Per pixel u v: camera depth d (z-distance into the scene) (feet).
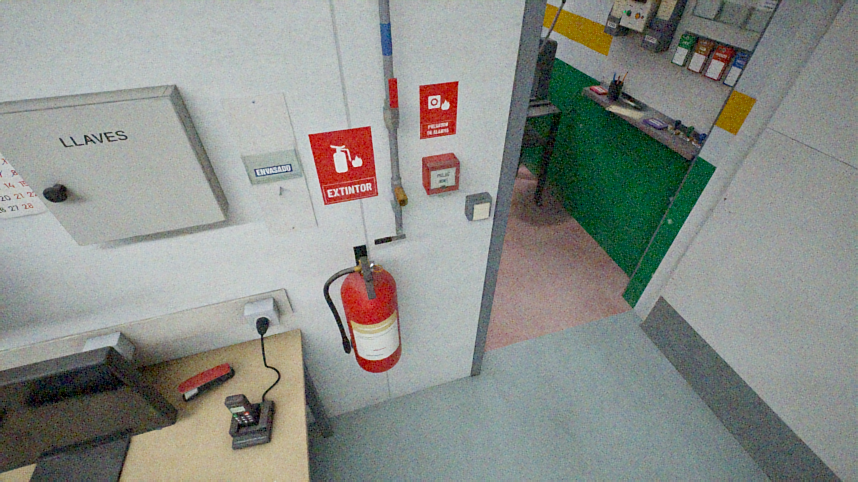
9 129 2.140
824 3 3.876
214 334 4.005
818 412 4.504
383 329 3.780
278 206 3.230
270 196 3.147
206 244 3.275
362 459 5.474
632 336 6.989
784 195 4.403
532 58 3.019
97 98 2.267
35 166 2.297
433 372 5.982
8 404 2.531
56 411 2.708
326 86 2.730
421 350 5.449
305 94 2.722
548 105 8.636
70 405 2.711
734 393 5.504
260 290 3.799
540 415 5.929
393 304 3.710
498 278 8.070
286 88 2.659
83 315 3.369
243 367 3.969
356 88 2.802
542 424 5.827
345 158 3.134
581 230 9.224
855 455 4.231
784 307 4.638
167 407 3.166
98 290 3.251
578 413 5.949
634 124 6.619
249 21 2.347
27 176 2.319
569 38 8.421
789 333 4.641
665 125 6.322
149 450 3.374
